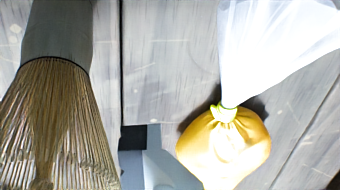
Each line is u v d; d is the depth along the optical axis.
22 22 0.188
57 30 0.148
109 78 0.226
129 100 0.244
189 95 0.247
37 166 0.117
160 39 0.207
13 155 0.096
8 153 0.093
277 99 0.262
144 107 0.251
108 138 0.273
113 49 0.209
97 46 0.206
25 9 0.182
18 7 0.181
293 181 0.366
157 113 0.258
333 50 0.231
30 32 0.151
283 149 0.316
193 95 0.248
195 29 0.205
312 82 0.253
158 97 0.245
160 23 0.199
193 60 0.223
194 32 0.207
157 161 0.103
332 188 0.390
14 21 0.187
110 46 0.207
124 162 0.112
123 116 0.259
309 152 0.326
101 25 0.195
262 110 0.270
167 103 0.251
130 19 0.195
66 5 0.163
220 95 0.251
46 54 0.137
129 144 0.112
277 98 0.261
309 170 0.352
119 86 0.234
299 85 0.253
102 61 0.215
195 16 0.198
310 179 0.367
